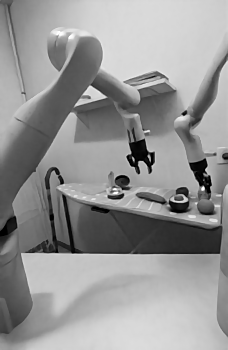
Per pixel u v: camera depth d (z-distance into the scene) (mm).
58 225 1910
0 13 1496
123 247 1400
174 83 897
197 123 655
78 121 1360
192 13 785
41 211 1852
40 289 493
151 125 1024
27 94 1674
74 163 1505
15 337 373
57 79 322
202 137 881
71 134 1441
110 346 343
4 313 370
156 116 993
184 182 990
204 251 1016
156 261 571
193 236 1034
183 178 988
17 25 1518
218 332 352
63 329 381
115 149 1216
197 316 386
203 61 803
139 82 818
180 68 864
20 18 1473
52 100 327
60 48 332
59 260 613
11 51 1588
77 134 1400
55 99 329
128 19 955
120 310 414
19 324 400
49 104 326
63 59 340
